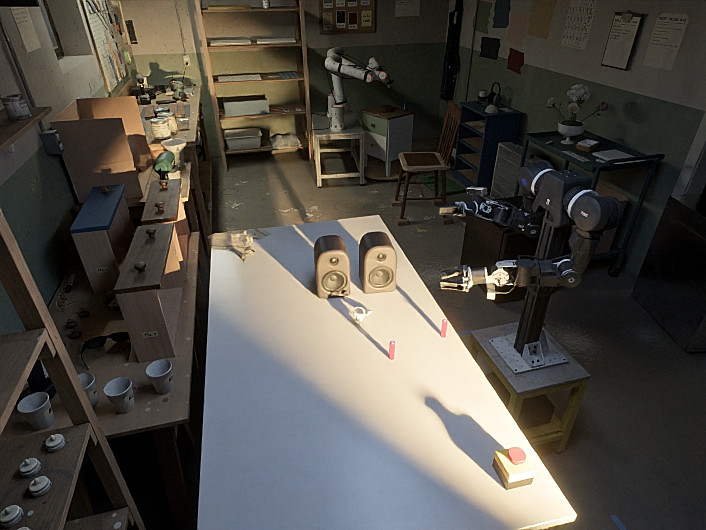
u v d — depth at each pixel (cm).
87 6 323.1
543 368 181.7
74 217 244.1
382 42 519.8
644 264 286.1
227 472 113.2
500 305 294.2
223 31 476.4
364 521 102.7
